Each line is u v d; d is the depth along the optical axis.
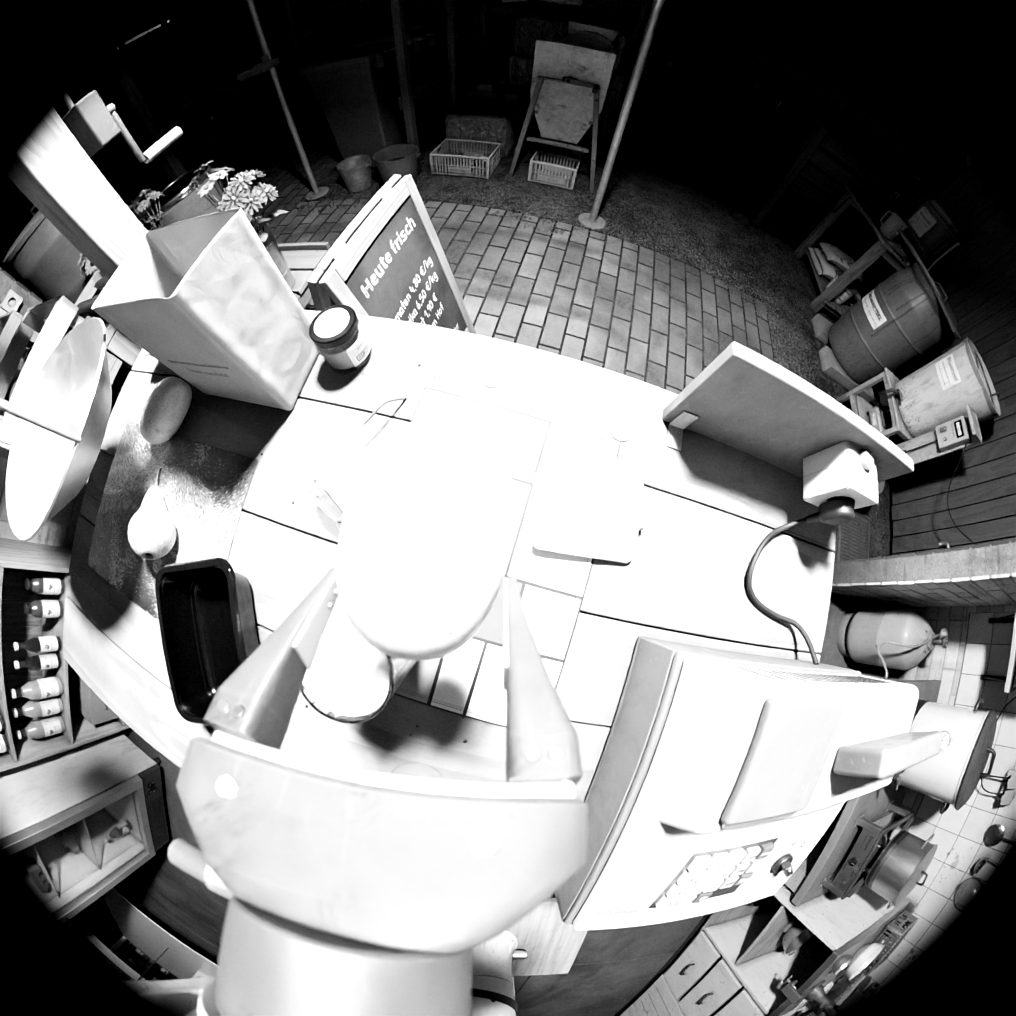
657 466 0.381
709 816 0.149
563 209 1.608
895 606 1.180
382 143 1.399
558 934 0.383
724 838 0.188
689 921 0.936
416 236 0.754
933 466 1.054
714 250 1.647
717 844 0.187
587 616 0.349
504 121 1.381
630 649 0.345
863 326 1.180
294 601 0.333
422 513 0.109
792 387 0.248
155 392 0.301
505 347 0.397
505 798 0.061
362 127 1.260
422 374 0.385
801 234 1.642
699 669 0.227
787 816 0.143
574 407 0.387
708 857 0.184
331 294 0.579
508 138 1.550
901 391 1.002
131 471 0.340
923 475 1.129
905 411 0.994
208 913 0.725
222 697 0.075
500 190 1.619
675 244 1.620
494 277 1.473
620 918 0.186
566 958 0.363
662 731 0.243
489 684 0.329
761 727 0.154
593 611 0.350
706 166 1.939
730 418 0.335
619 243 1.575
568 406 0.387
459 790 0.071
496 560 0.124
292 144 1.763
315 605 0.117
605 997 0.768
